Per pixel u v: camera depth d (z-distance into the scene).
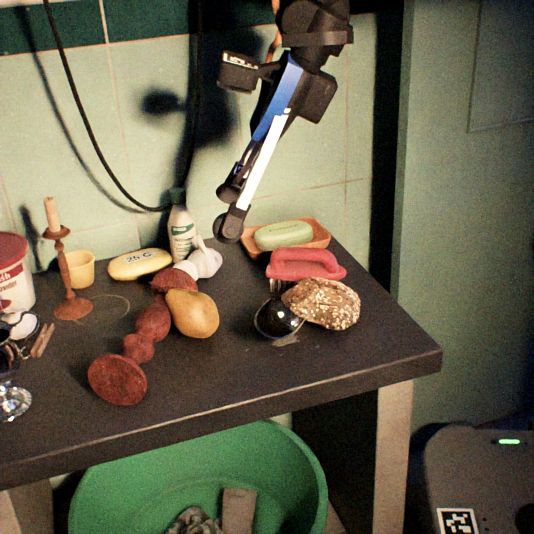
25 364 0.952
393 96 1.247
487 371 1.469
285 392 0.876
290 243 1.187
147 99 1.105
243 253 1.200
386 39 1.190
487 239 1.289
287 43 0.760
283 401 0.882
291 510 1.325
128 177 1.156
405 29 1.052
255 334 0.986
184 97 1.123
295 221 1.222
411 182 1.165
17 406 0.867
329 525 1.340
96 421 0.844
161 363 0.938
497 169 1.219
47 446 0.810
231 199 0.950
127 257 1.149
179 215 1.131
